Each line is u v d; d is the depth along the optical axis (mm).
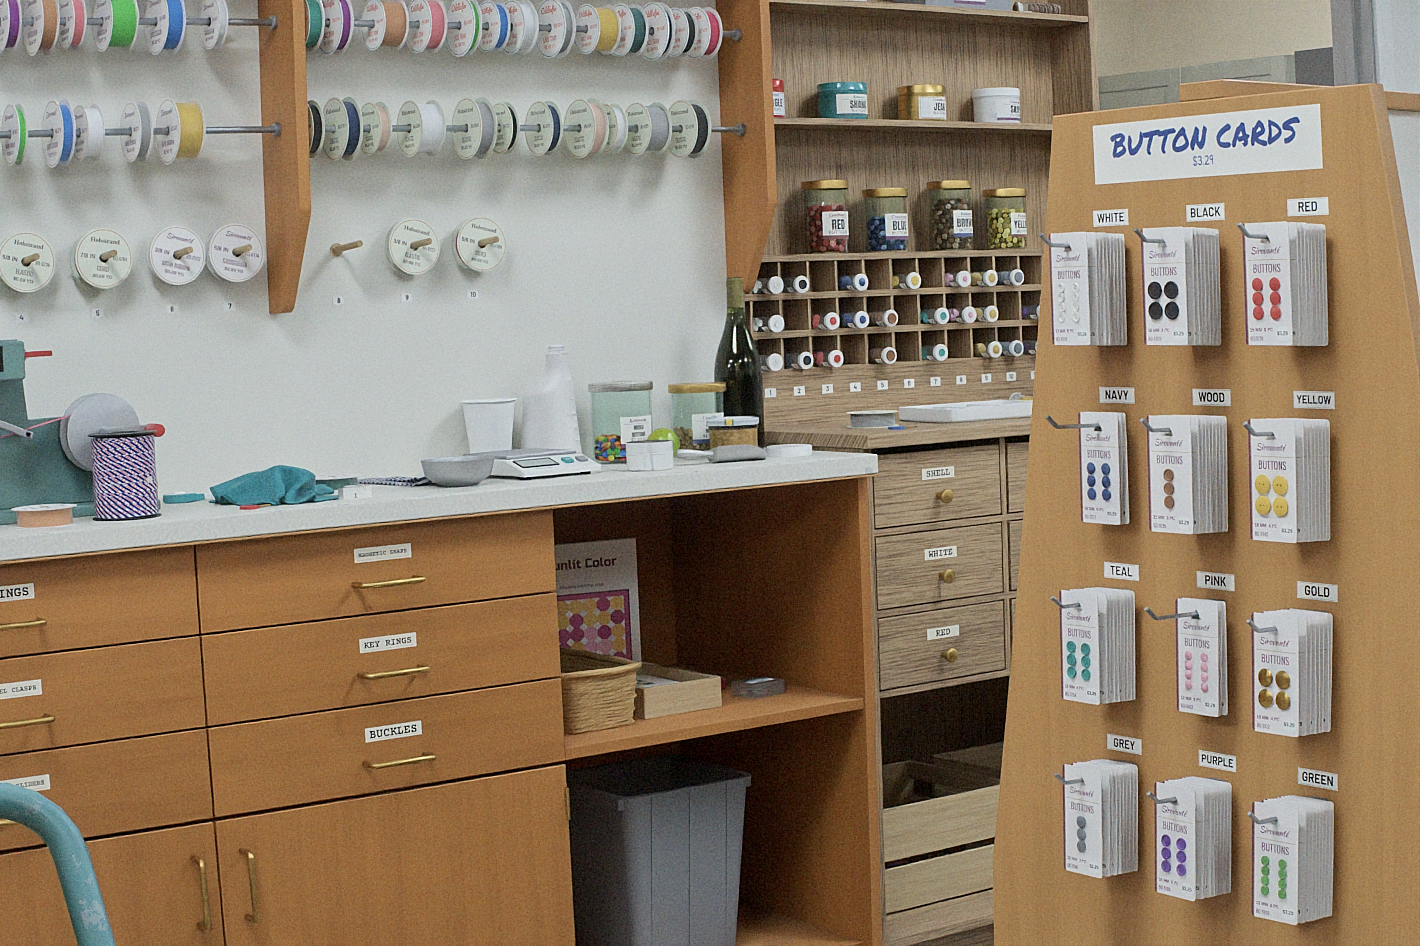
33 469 3118
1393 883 2038
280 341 3472
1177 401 2217
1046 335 2363
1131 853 2298
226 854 3095
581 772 3833
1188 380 2203
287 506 3136
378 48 3538
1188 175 2175
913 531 3797
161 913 3042
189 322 3384
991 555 3897
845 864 3811
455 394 3654
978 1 4273
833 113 4121
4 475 3094
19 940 2924
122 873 3007
